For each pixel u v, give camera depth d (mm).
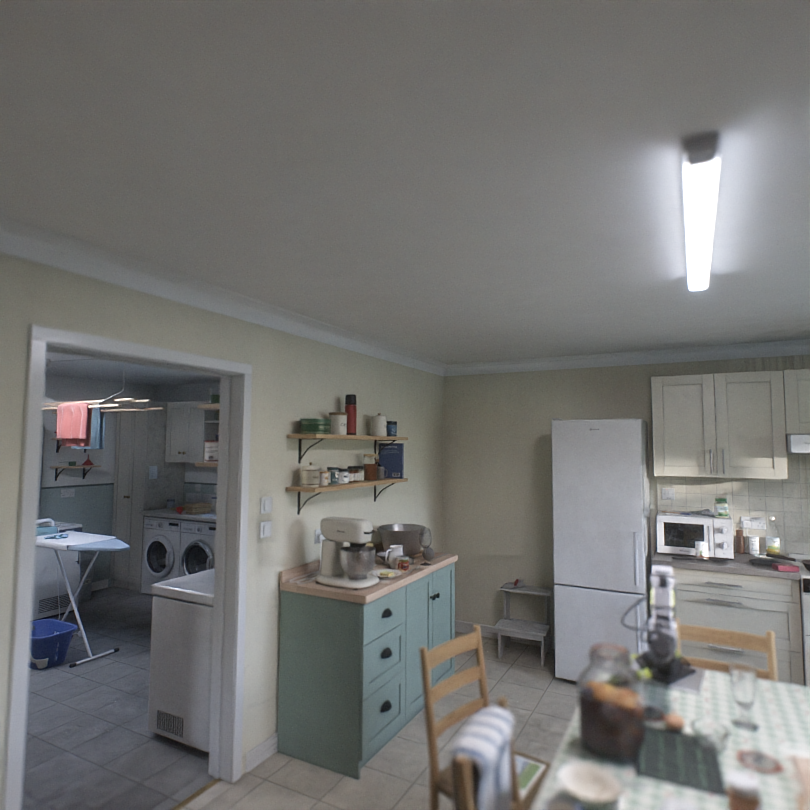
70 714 3327
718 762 1543
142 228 1866
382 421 3764
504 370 4804
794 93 1136
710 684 2057
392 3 910
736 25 954
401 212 1727
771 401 3602
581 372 4500
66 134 1301
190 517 5650
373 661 2823
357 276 2385
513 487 4703
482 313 3042
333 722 2779
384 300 2779
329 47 1012
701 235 1734
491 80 1101
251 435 2858
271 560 2964
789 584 3278
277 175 1494
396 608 3038
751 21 945
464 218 1770
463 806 1295
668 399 3897
